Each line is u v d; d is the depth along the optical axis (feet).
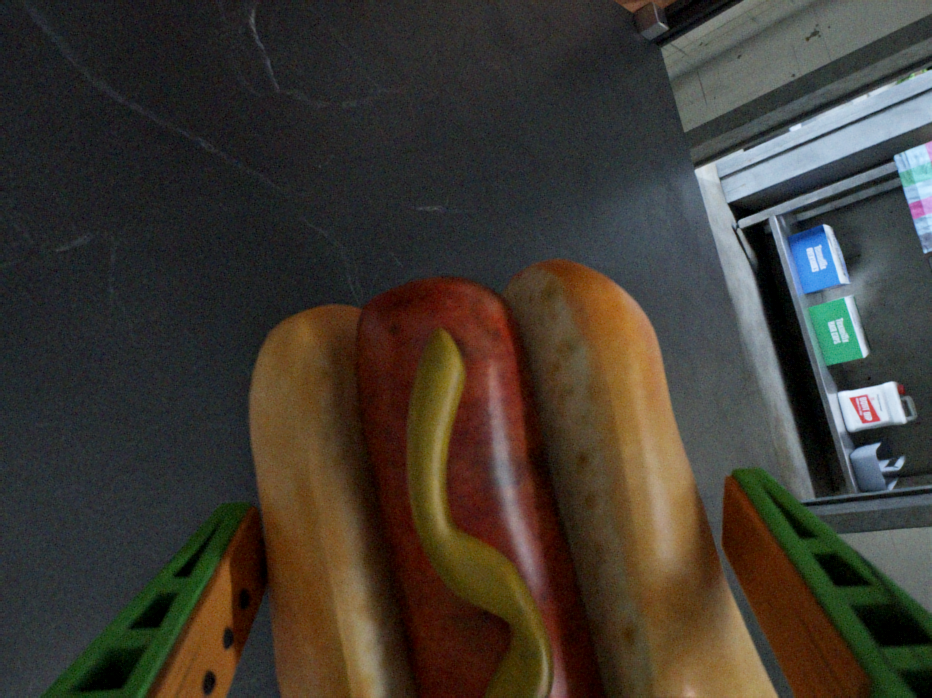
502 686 0.247
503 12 2.723
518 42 2.751
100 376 1.284
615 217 2.992
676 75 6.304
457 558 0.244
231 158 1.616
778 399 10.821
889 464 11.006
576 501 0.277
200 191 1.534
